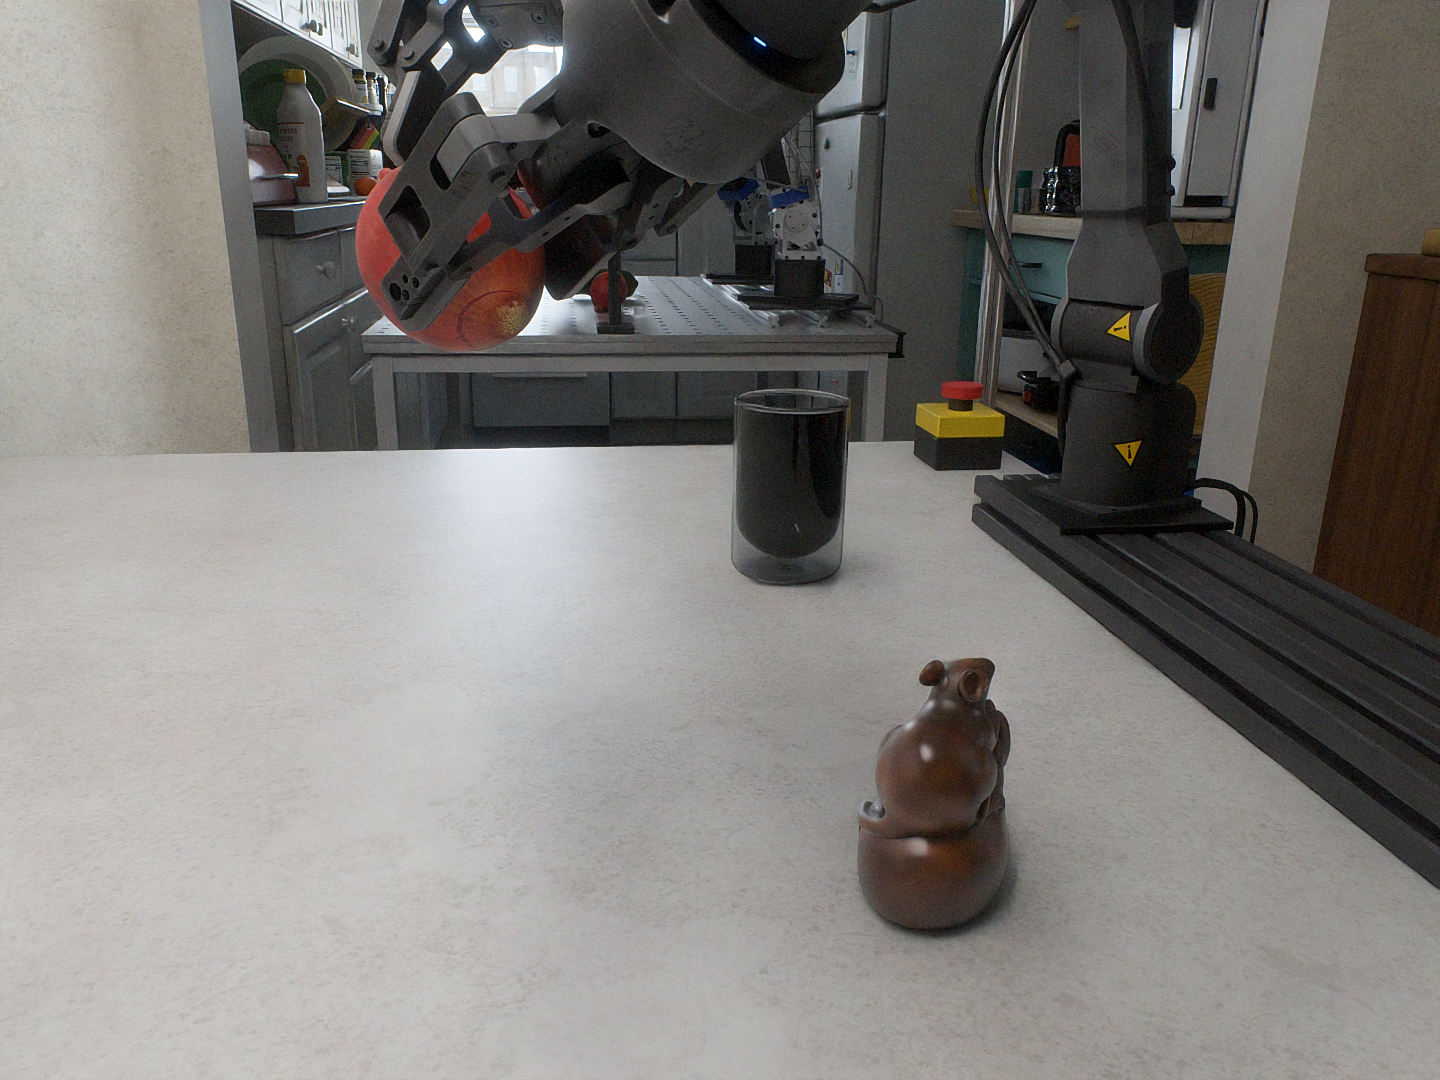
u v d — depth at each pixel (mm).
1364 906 444
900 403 3178
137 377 1223
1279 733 549
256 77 2485
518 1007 381
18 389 1212
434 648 669
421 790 514
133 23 1125
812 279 2100
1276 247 1372
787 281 2111
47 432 1228
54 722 573
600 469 1088
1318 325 1385
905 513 960
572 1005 382
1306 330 1385
